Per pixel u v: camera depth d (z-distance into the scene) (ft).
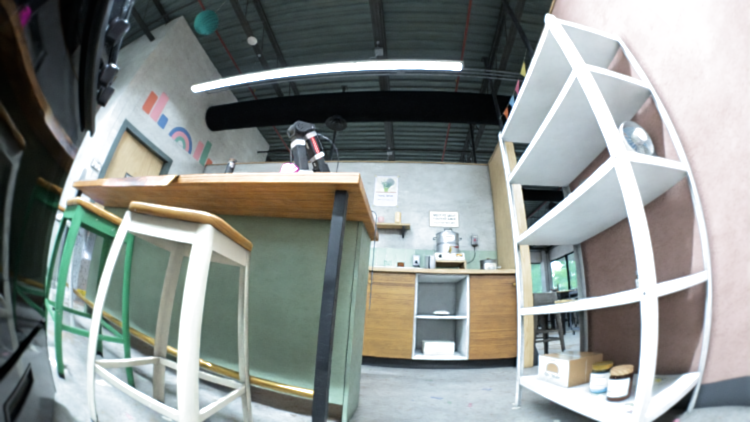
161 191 3.416
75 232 1.720
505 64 9.939
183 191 3.351
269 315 3.460
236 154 15.631
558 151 3.831
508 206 8.760
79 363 1.513
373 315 7.508
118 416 1.164
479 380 5.408
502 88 13.254
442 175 11.279
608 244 3.513
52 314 1.197
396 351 7.036
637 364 2.226
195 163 11.987
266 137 19.098
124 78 7.523
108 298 3.682
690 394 0.828
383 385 5.065
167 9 8.465
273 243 3.887
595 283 3.756
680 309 1.695
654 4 1.560
